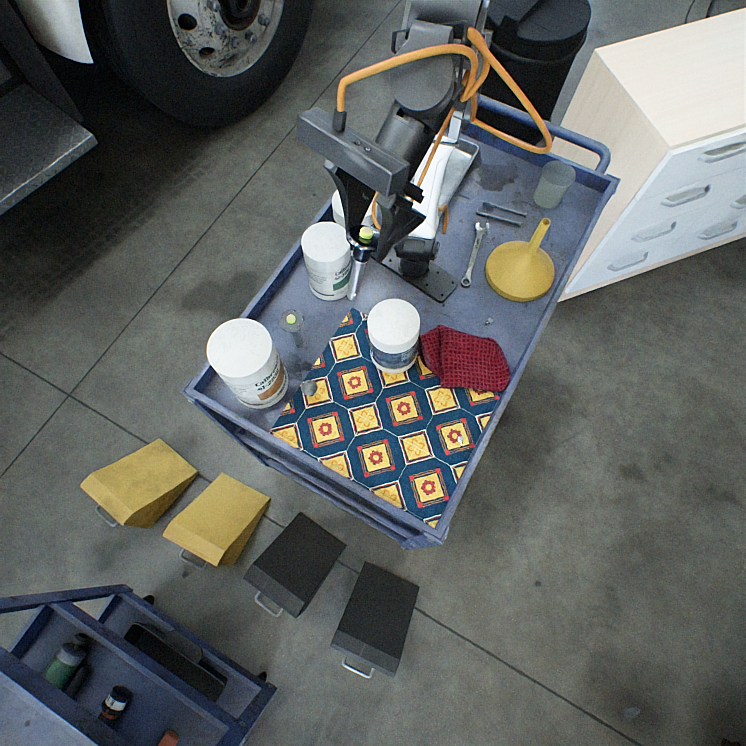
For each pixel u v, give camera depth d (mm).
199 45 1888
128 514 1479
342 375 962
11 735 774
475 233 1089
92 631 1068
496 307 1023
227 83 2091
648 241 1694
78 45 1519
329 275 929
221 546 1455
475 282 1044
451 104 502
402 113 505
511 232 1091
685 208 1556
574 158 1569
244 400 896
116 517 1479
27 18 1505
